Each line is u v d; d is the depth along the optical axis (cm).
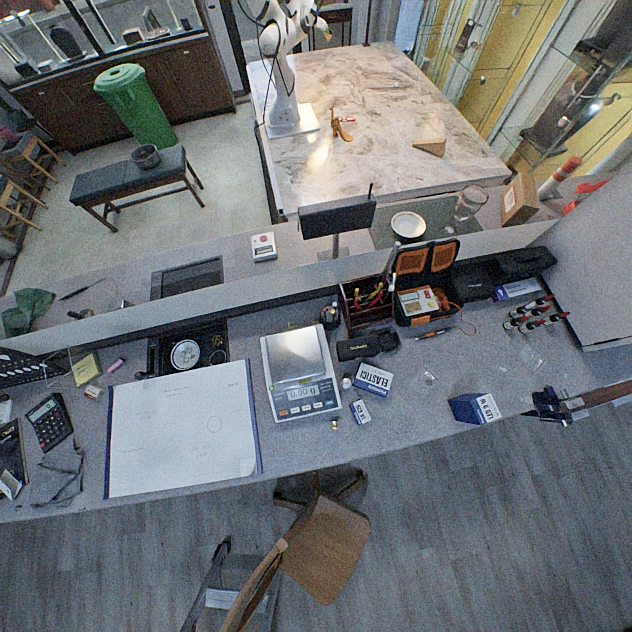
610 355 59.4
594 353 59.9
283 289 63.4
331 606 116.0
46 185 251.9
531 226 57.9
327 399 54.5
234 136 258.4
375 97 126.9
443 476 135.9
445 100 124.1
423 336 62.6
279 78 98.0
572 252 55.6
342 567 88.9
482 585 115.5
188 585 121.2
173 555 126.6
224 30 227.4
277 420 54.2
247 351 64.6
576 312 58.0
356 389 60.0
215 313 66.2
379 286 54.9
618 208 44.0
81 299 73.4
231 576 122.5
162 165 177.6
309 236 56.6
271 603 93.9
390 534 127.0
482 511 128.1
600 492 126.6
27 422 60.0
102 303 72.3
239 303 65.2
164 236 209.7
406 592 116.6
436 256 57.5
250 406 58.8
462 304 60.3
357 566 122.2
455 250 57.1
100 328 59.0
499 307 65.8
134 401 60.4
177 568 124.2
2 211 220.3
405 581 118.5
